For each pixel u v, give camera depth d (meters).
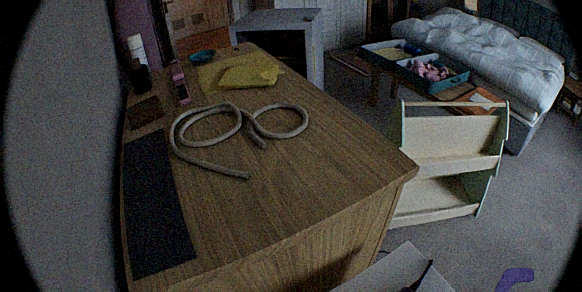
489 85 1.578
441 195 1.337
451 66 1.711
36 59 0.200
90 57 0.445
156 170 0.419
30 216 0.142
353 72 2.724
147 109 0.563
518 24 2.290
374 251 0.580
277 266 0.375
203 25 4.587
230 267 0.294
